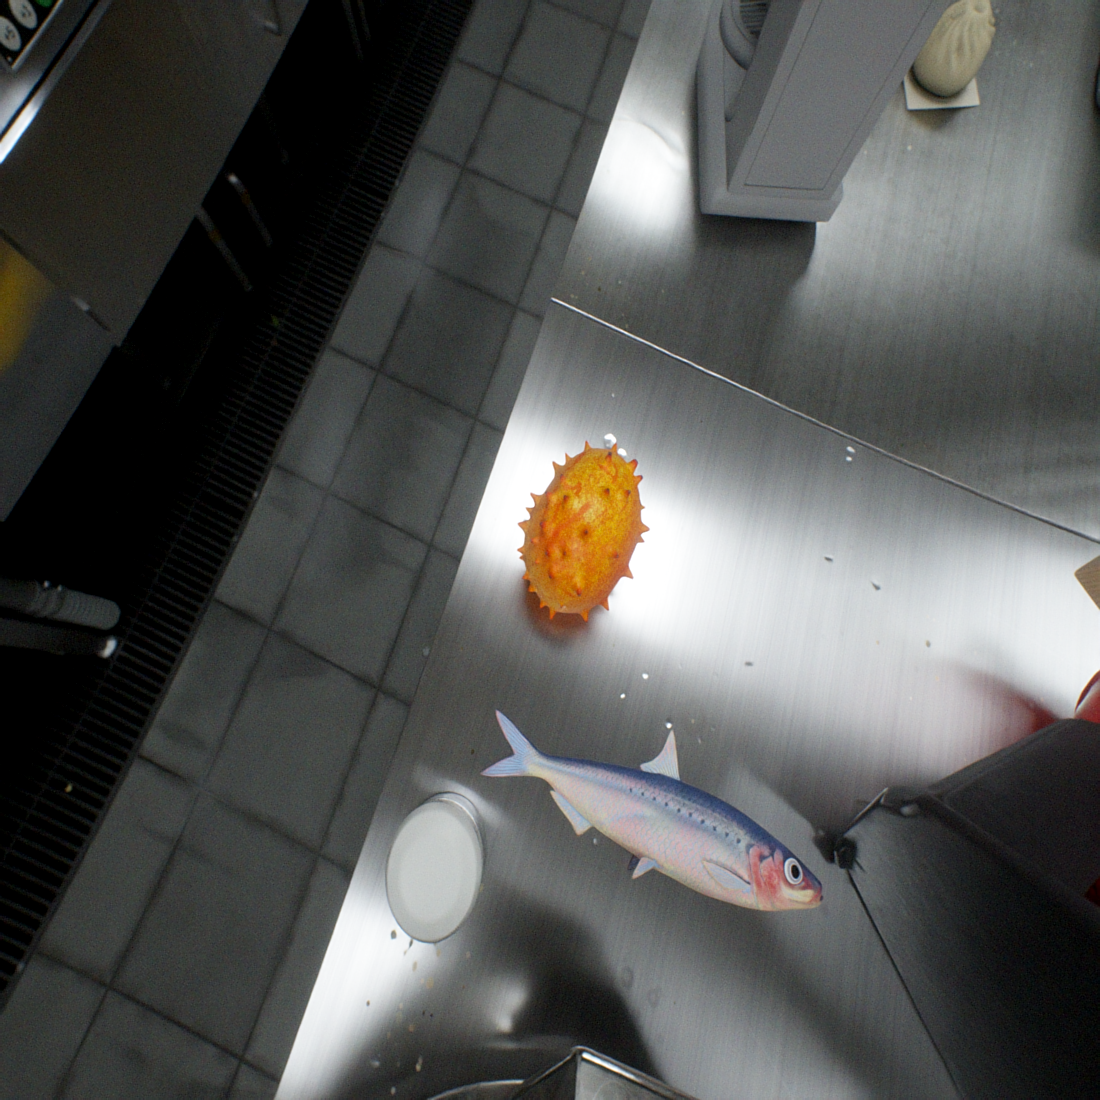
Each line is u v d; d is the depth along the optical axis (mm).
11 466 809
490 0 1635
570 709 375
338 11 1602
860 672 388
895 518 417
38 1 744
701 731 374
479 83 1560
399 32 1594
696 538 408
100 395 1290
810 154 410
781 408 440
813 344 452
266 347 1466
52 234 812
